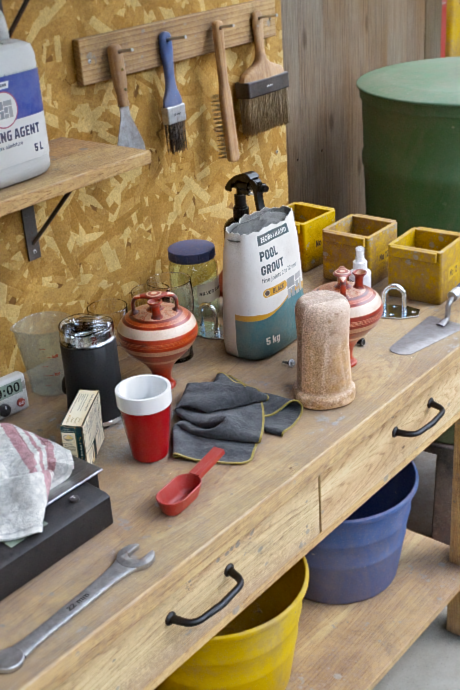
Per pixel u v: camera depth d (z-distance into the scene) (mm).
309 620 2151
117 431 1605
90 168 1557
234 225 1765
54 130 1752
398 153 2312
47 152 1532
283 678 1930
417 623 2121
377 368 1746
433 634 2383
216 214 2157
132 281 2000
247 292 1739
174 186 2031
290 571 2004
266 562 1534
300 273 1835
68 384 1596
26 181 1513
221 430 1535
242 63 2107
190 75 1991
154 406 1452
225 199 2169
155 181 1984
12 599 1243
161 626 1356
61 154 1649
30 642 1160
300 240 2151
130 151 1638
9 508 1296
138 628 1316
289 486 1450
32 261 1783
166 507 1366
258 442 1536
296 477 1460
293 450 1518
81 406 1502
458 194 2265
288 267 1790
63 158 1625
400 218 2381
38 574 1278
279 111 2164
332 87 2638
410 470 2224
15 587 1251
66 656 1149
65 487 1357
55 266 1829
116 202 1913
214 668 1807
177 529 1354
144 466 1504
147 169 1958
